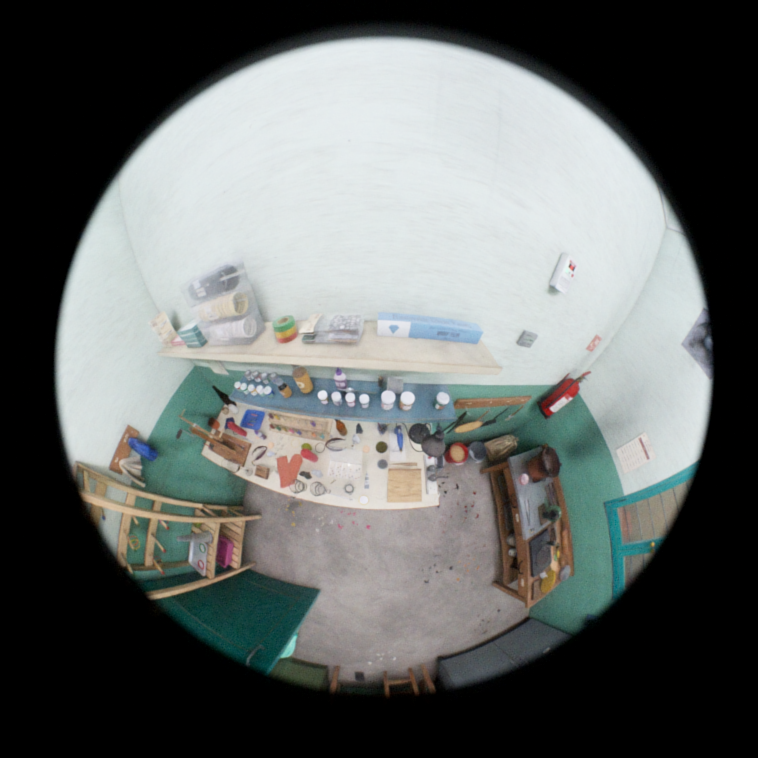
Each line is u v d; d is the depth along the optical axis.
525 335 0.427
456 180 0.157
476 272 0.320
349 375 0.638
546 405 0.767
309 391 0.579
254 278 0.317
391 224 0.254
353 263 0.324
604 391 0.405
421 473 0.743
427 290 0.374
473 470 1.317
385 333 0.383
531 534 0.403
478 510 0.984
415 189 0.189
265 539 0.619
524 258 0.257
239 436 0.739
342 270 0.336
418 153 0.120
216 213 0.134
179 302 0.283
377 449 0.824
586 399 0.571
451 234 0.259
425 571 0.583
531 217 0.166
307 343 0.352
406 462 0.791
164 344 0.297
